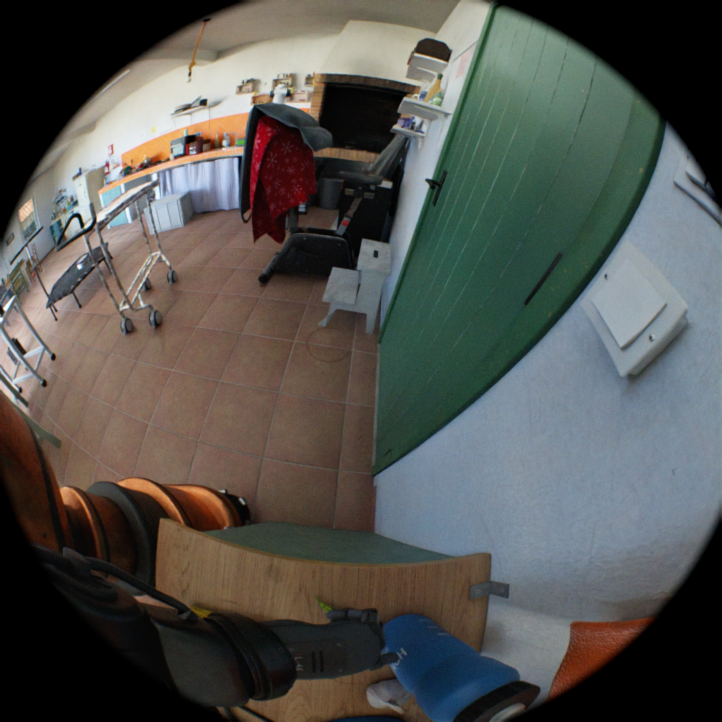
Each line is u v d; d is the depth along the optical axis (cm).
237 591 15.2
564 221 19.2
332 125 207.8
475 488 31.7
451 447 42.6
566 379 19.7
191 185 206.6
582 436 16.1
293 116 68.7
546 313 22.2
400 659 8.6
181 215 200.0
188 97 111.4
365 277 120.1
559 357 21.1
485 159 36.8
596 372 15.7
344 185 148.1
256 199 114.2
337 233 150.8
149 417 92.2
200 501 59.7
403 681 5.8
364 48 83.1
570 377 19.1
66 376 77.7
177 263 168.3
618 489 10.0
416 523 48.6
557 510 16.0
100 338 105.8
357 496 97.6
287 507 88.4
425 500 47.6
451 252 56.2
